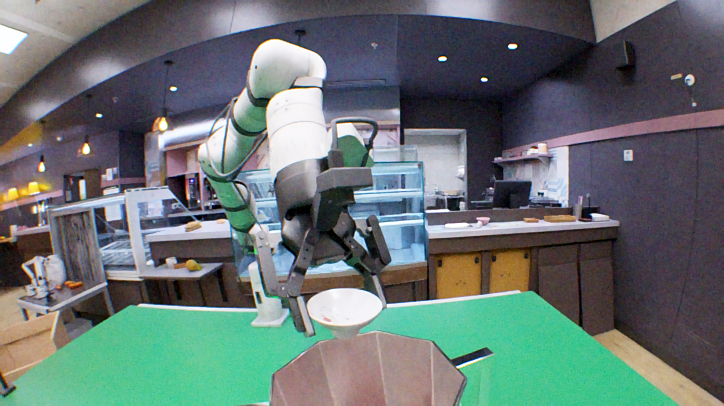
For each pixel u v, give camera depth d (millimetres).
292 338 756
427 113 4150
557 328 802
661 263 1626
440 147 7378
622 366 570
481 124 4327
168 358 532
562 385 546
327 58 2361
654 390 459
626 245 1990
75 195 2372
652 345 1639
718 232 1161
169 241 1506
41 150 1625
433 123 4193
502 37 2108
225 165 447
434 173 7469
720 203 1138
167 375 465
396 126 3945
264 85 275
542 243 1971
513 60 2608
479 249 1888
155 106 2321
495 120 4356
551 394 523
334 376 334
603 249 2117
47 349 409
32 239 955
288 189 240
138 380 404
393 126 3932
